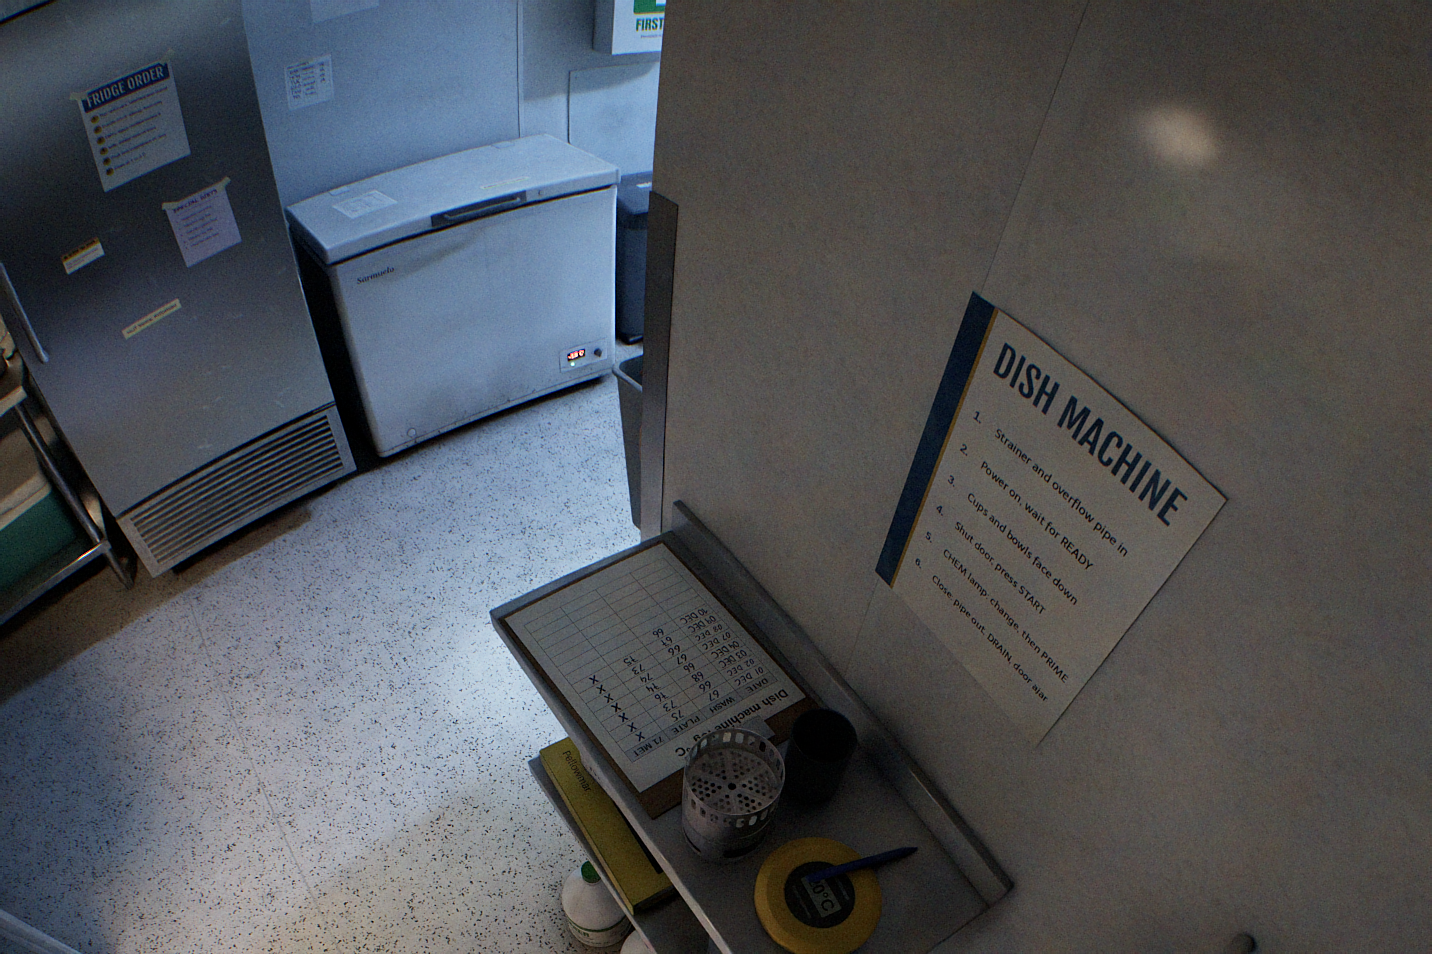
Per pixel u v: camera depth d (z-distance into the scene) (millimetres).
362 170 1637
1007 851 742
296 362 1632
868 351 505
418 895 1847
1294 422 301
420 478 2267
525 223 1743
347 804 1893
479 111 1652
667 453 827
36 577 1728
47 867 1718
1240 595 393
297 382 1689
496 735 2004
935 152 340
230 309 1361
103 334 1163
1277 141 198
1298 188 210
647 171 2149
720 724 819
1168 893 585
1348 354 253
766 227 488
